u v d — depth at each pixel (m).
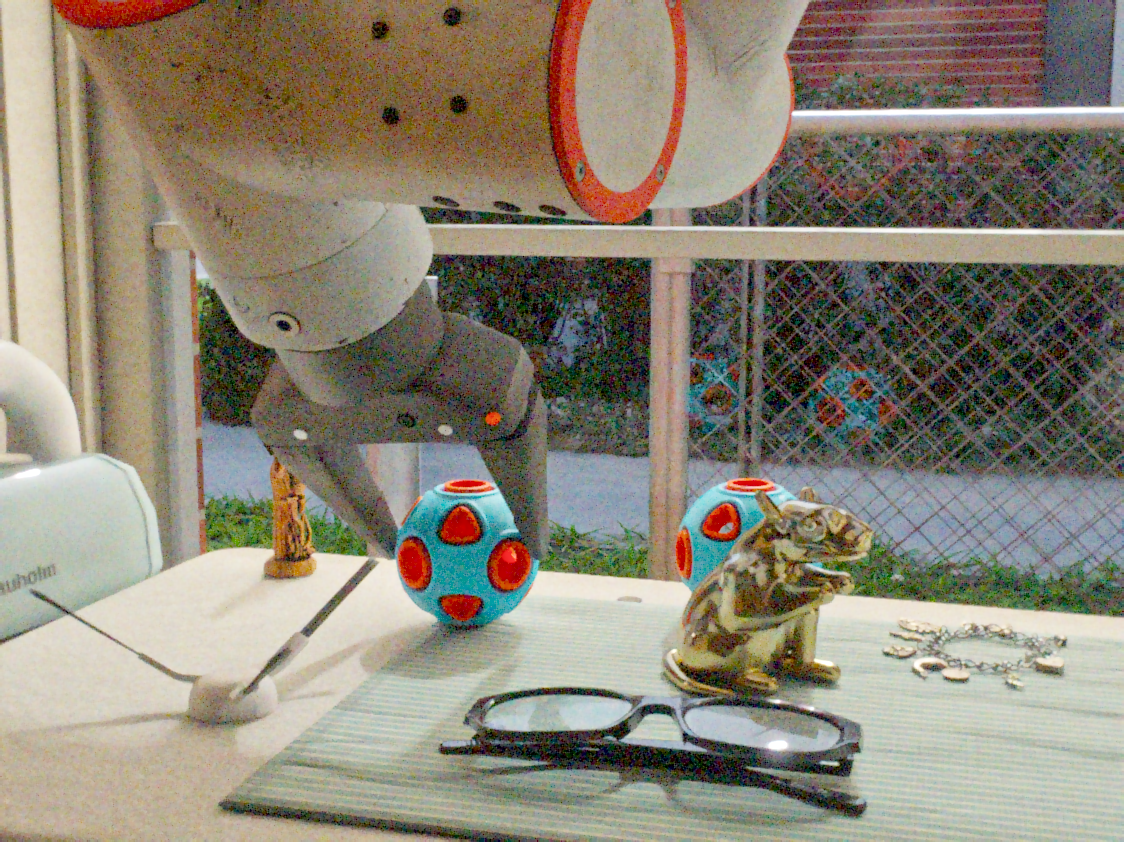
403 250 0.514
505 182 0.406
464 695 0.566
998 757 0.505
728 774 0.488
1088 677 0.589
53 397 0.750
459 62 0.393
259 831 0.450
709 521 0.640
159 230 0.978
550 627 0.655
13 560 0.681
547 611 0.679
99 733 0.530
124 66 0.440
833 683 0.581
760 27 0.482
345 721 0.537
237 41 0.430
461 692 0.570
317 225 0.484
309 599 0.704
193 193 0.473
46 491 0.713
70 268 0.969
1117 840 0.441
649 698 0.505
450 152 0.406
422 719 0.540
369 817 0.455
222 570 0.758
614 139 0.410
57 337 0.967
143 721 0.542
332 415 0.570
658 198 0.500
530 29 0.382
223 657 0.617
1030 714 0.547
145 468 1.000
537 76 0.382
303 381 0.548
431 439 0.568
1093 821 0.454
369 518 0.642
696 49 0.467
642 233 0.882
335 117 0.418
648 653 0.618
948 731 0.530
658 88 0.429
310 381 0.545
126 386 0.995
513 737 0.487
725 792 0.476
